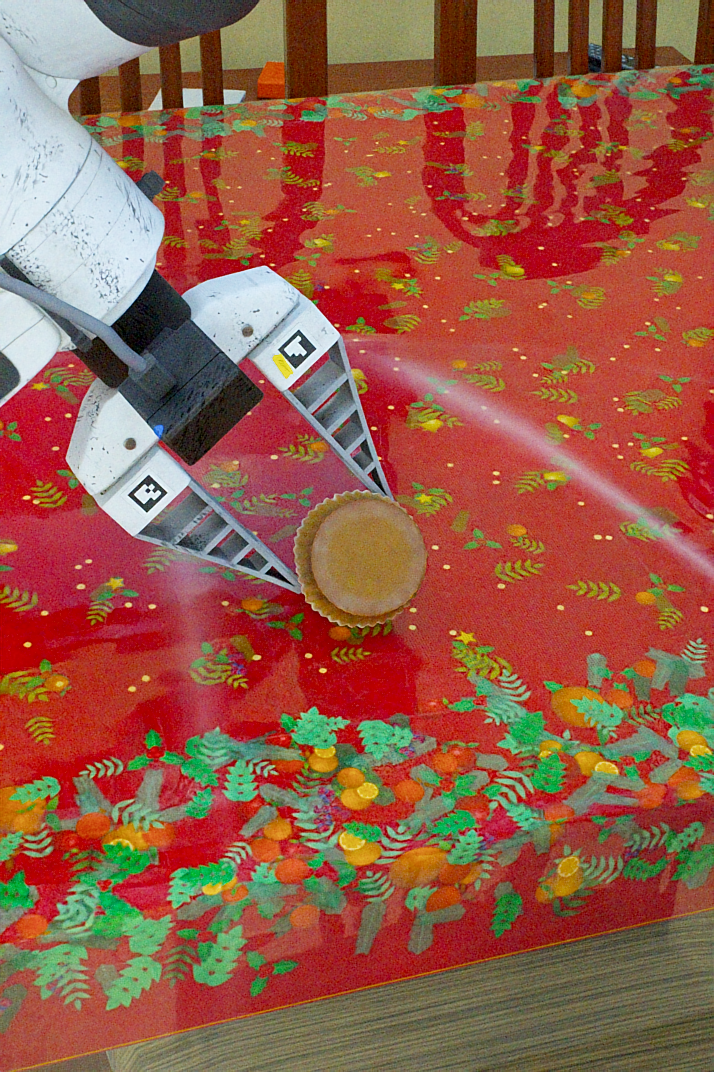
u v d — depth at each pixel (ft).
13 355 1.979
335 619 2.335
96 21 1.860
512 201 3.796
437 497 2.713
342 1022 2.895
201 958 2.004
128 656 2.334
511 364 3.116
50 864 1.970
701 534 2.642
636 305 3.349
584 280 3.443
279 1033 2.871
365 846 2.015
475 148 4.077
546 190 3.859
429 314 3.287
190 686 2.281
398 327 3.234
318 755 2.163
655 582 2.525
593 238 3.630
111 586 2.475
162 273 3.413
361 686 2.288
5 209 1.876
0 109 1.845
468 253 3.542
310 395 2.286
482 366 3.106
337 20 6.922
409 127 4.187
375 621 2.331
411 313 3.288
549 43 4.784
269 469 2.771
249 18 6.813
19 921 1.892
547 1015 2.918
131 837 2.014
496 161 4.004
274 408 2.944
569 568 2.550
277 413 2.933
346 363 2.257
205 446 1.962
